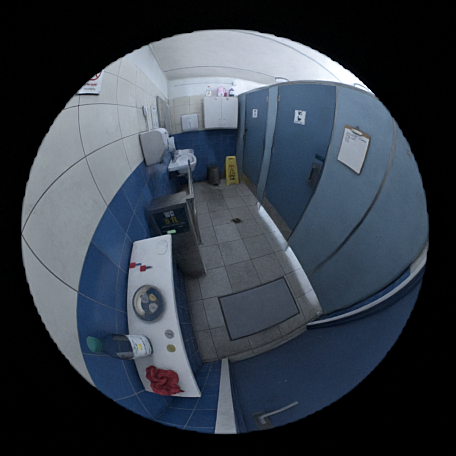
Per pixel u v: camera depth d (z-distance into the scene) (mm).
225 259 1529
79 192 165
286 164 1194
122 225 400
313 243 1078
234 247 1644
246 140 1887
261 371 438
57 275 70
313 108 517
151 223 738
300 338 763
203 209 2143
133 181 519
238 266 1467
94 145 181
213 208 2159
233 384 319
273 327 984
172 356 207
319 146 696
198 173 2681
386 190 262
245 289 1282
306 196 1054
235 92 1409
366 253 494
